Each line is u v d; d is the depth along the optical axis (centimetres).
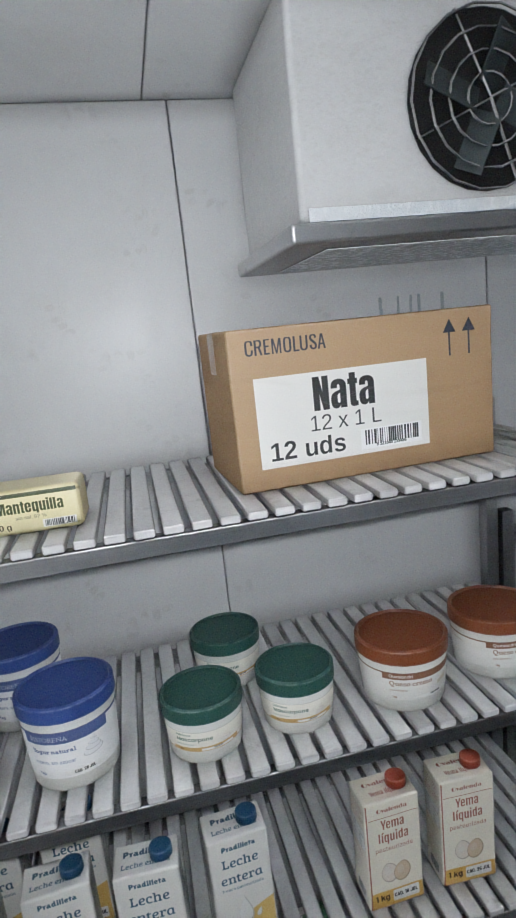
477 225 75.8
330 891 99.4
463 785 94.9
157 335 106.1
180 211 103.4
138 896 84.0
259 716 90.5
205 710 79.2
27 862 96.2
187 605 116.6
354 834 97.6
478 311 84.9
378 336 81.4
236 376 77.0
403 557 125.5
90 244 100.9
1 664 89.2
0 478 104.5
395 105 72.8
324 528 120.2
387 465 85.3
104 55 82.6
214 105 101.4
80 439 106.3
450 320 84.0
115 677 105.3
